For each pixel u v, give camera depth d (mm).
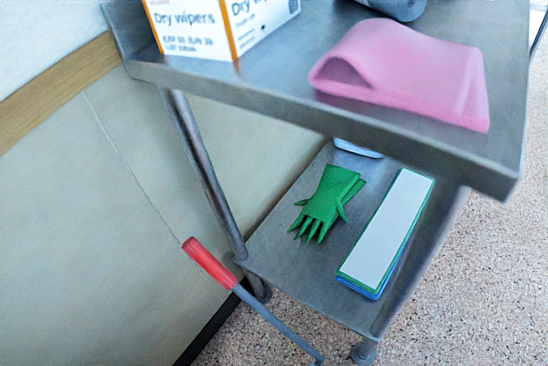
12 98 300
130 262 582
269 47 352
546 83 1689
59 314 465
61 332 477
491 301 925
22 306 397
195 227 719
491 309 907
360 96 263
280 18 386
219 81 320
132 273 596
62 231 430
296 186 996
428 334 903
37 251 400
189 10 310
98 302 539
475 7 400
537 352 782
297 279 794
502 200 210
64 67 342
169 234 652
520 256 1004
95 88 398
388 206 856
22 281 388
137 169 521
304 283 784
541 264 964
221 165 715
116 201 506
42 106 337
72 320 494
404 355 875
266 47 353
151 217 591
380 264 749
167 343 792
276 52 341
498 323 870
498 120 226
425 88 252
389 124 237
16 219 357
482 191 218
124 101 448
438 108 232
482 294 948
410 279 404
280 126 862
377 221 830
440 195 274
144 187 549
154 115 508
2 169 321
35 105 329
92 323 539
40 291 421
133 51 410
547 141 1356
